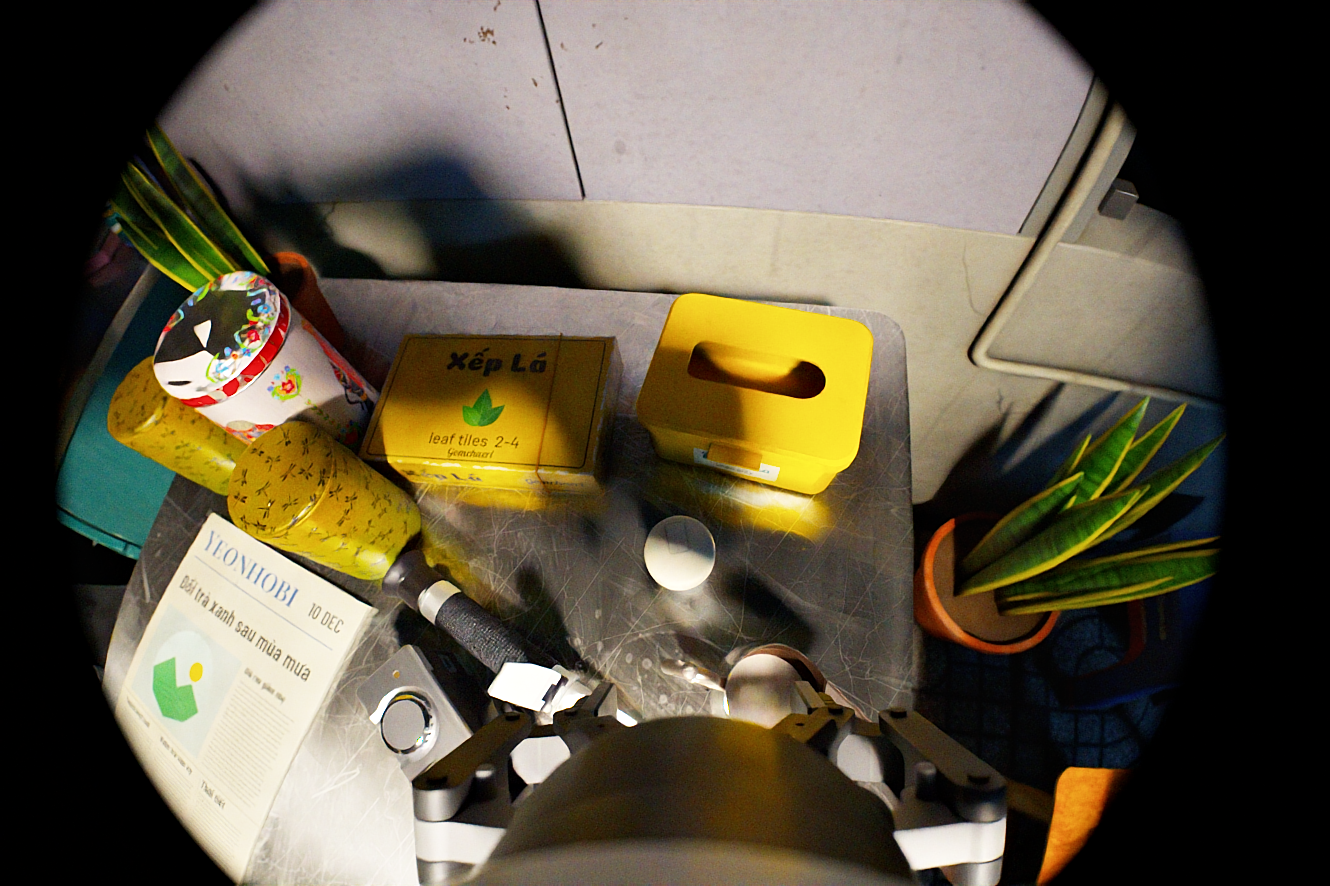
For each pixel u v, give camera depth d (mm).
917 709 923
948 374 661
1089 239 445
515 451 367
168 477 588
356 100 464
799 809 58
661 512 377
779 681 311
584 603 354
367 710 274
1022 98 342
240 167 564
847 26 335
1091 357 564
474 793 120
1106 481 533
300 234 665
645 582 356
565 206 548
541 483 372
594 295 476
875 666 315
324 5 374
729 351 415
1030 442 754
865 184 450
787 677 312
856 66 360
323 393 361
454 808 111
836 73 369
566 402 380
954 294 539
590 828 54
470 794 118
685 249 570
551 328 465
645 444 403
